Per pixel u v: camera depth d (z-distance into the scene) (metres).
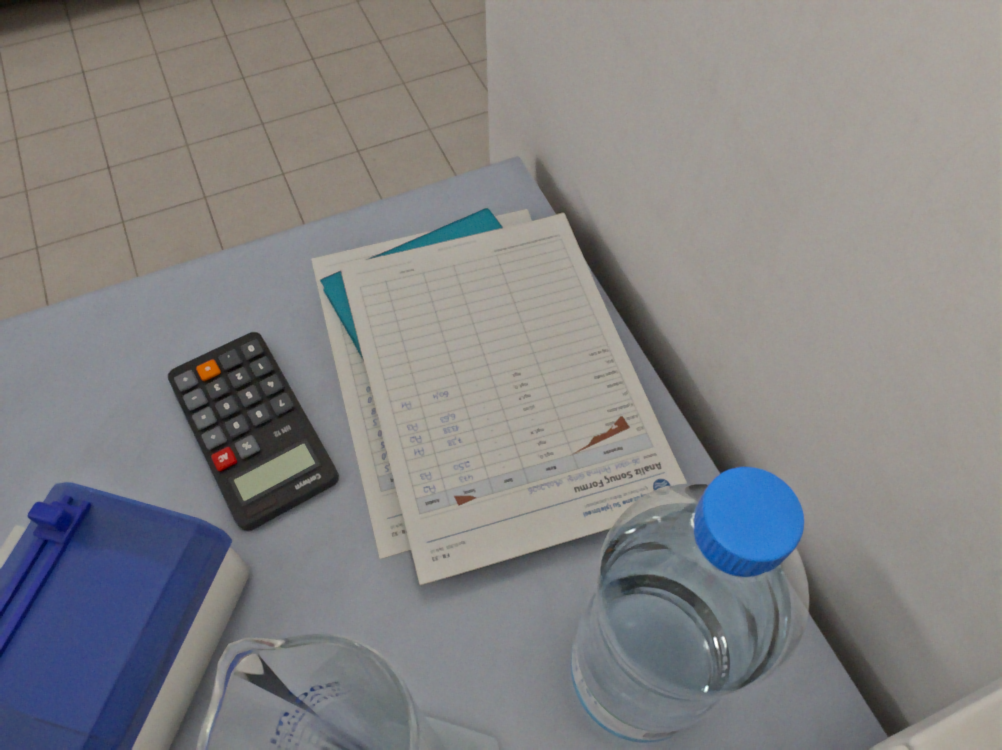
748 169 0.472
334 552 0.584
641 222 0.634
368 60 2.229
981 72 0.307
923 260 0.369
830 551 0.543
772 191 0.458
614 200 0.667
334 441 0.630
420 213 0.755
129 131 2.078
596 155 0.669
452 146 2.055
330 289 0.689
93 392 0.653
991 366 0.354
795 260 0.461
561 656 0.546
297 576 0.574
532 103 0.764
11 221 1.916
